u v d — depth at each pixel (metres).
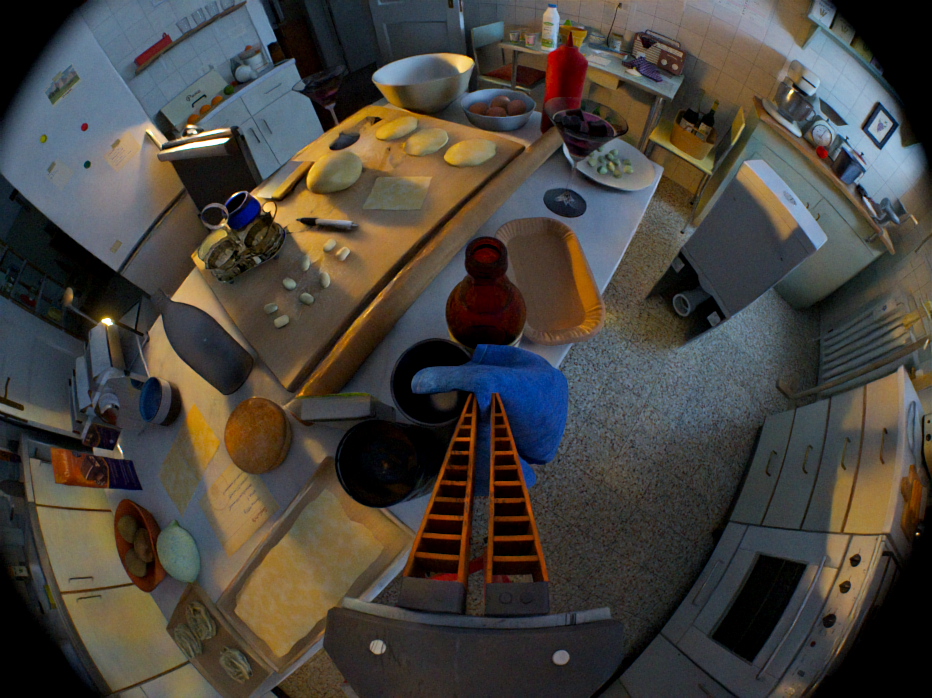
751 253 0.632
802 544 0.359
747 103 0.796
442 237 0.401
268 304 0.401
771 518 0.566
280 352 0.383
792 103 0.473
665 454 1.026
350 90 2.480
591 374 1.187
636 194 0.466
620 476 1.023
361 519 0.310
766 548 0.493
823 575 0.216
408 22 1.382
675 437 1.045
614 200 0.462
